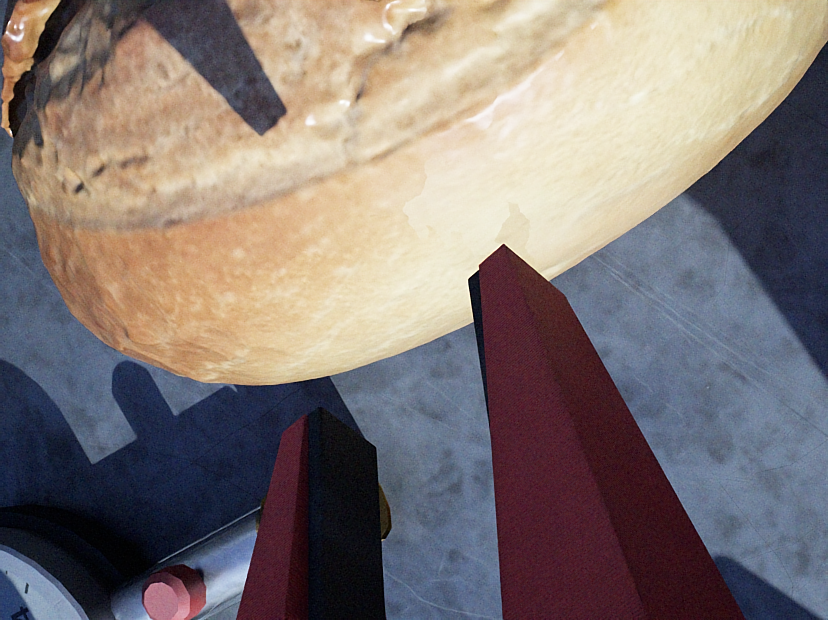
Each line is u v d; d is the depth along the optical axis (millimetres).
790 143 262
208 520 303
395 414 288
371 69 204
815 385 260
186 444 305
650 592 106
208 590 282
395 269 216
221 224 216
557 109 202
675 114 209
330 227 212
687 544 123
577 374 139
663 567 113
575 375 139
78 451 314
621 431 135
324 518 152
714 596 117
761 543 263
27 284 319
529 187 209
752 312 264
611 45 201
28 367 319
